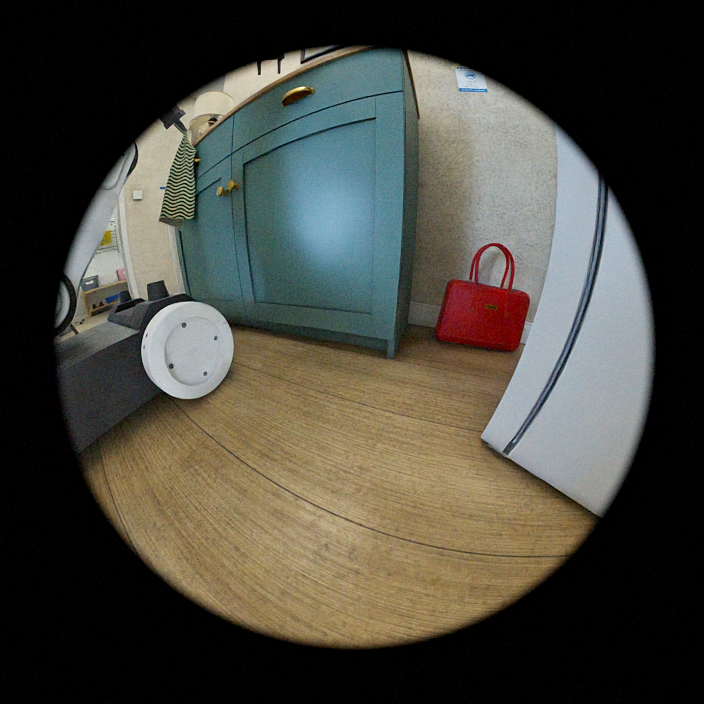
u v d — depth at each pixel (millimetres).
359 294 447
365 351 539
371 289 430
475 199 480
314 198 381
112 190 153
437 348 559
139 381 235
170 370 265
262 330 692
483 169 420
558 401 144
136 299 385
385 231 356
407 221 383
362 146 291
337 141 299
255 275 548
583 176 68
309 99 251
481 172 427
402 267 401
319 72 204
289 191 392
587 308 108
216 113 391
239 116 308
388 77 184
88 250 163
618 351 86
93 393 150
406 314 654
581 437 121
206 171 434
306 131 298
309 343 586
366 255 400
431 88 321
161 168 889
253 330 694
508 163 373
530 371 170
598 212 77
